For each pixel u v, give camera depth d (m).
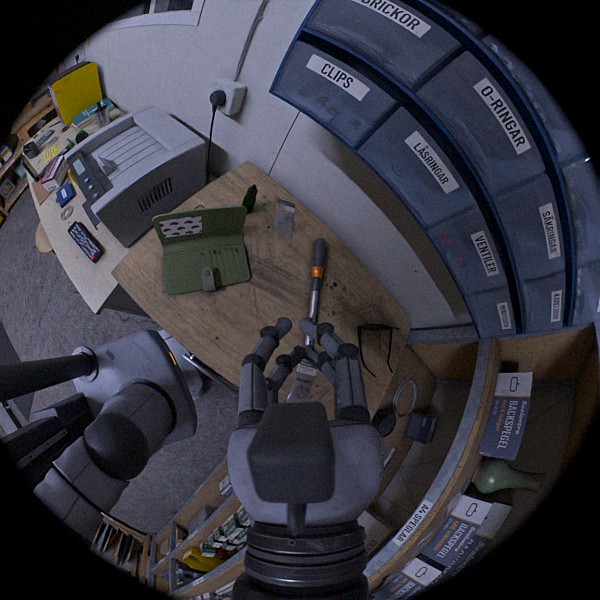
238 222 0.357
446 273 0.394
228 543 0.400
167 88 0.307
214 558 0.307
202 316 0.350
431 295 0.481
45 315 0.617
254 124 0.361
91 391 0.253
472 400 0.282
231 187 0.424
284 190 0.485
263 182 0.464
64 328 0.701
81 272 0.354
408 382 0.632
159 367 0.347
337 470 0.059
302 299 0.443
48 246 0.423
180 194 0.480
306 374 0.412
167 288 0.325
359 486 0.056
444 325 0.529
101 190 0.260
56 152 0.262
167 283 0.326
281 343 0.404
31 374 0.084
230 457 0.074
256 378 0.119
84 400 0.235
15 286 0.435
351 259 0.530
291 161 0.414
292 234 0.466
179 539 0.439
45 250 0.412
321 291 0.468
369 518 0.378
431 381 0.705
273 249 0.438
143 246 0.320
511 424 0.191
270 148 0.408
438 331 0.515
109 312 0.898
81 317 0.788
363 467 0.062
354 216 0.452
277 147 0.396
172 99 0.349
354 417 0.086
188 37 0.136
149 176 0.318
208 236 0.368
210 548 0.346
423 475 0.447
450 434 0.500
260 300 0.403
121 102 0.388
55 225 0.303
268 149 0.413
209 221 0.322
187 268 0.347
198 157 0.407
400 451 0.565
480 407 0.253
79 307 0.789
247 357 0.137
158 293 0.321
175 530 0.486
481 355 0.331
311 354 0.185
